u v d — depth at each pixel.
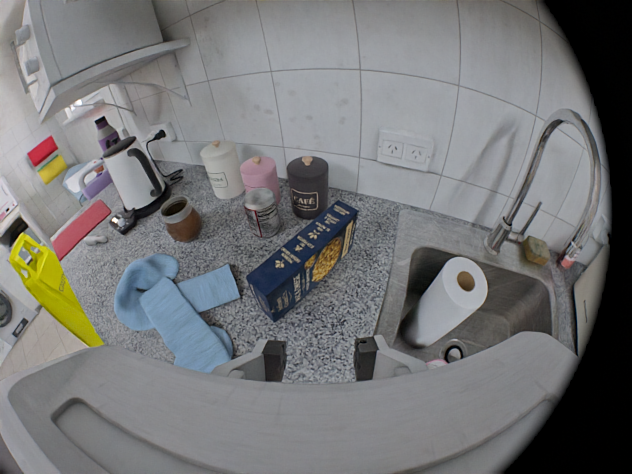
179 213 0.455
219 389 0.057
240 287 0.404
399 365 0.062
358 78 0.351
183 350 0.311
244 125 0.590
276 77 0.445
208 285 0.411
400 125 0.362
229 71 0.493
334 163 0.517
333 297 0.348
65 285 0.860
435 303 0.271
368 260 0.383
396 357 0.066
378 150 0.401
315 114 0.459
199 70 0.532
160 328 0.350
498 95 0.182
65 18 0.228
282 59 0.407
